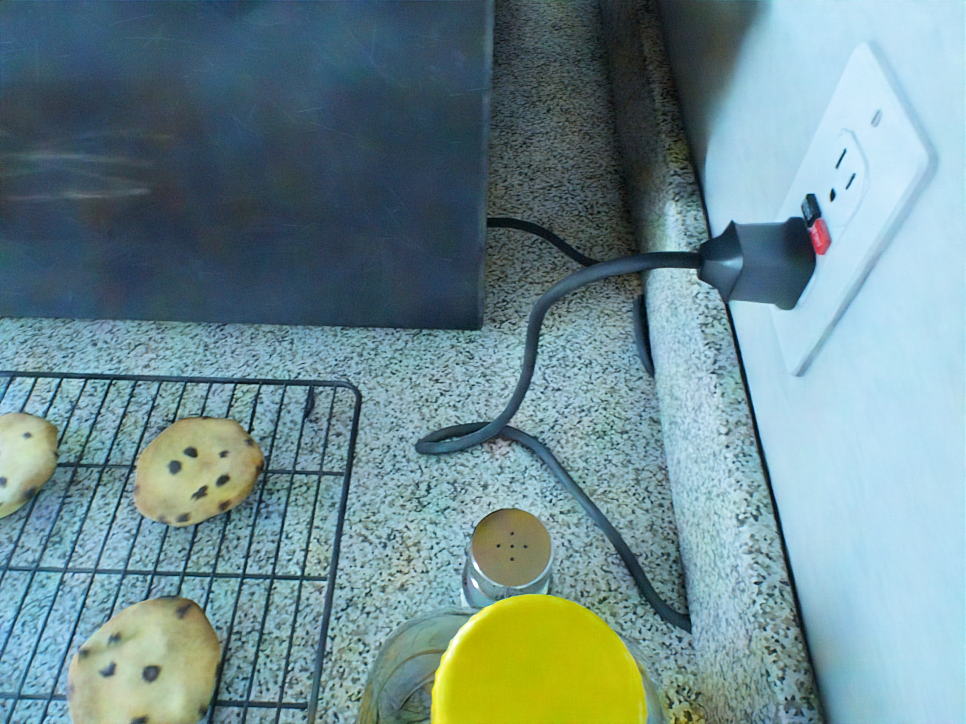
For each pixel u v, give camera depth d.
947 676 0.207
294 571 0.407
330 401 0.476
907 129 0.227
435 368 0.493
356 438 0.441
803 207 0.290
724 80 0.419
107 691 0.345
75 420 0.465
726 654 0.333
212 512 0.401
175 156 0.383
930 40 0.224
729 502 0.335
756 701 0.296
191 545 0.397
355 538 0.419
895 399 0.237
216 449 0.425
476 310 0.476
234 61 0.338
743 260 0.284
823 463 0.285
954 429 0.207
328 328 0.512
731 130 0.404
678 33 0.525
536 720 0.116
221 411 0.470
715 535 0.353
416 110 0.356
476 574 0.322
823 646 0.280
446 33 0.324
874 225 0.244
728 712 0.328
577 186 0.607
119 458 0.449
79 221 0.423
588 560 0.413
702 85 0.462
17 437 0.427
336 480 0.441
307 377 0.487
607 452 0.455
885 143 0.238
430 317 0.483
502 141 0.642
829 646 0.276
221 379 0.464
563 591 0.402
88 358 0.494
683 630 0.390
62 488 0.436
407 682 0.274
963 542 0.202
